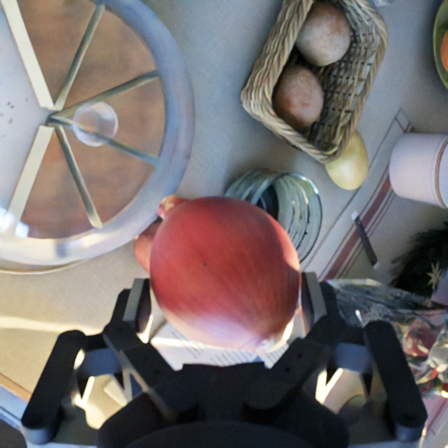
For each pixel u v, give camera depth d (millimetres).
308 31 636
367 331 199
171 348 627
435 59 774
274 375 180
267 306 232
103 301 597
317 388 191
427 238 819
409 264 766
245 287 231
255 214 252
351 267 747
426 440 897
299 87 616
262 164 668
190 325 242
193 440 135
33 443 178
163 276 251
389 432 157
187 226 253
